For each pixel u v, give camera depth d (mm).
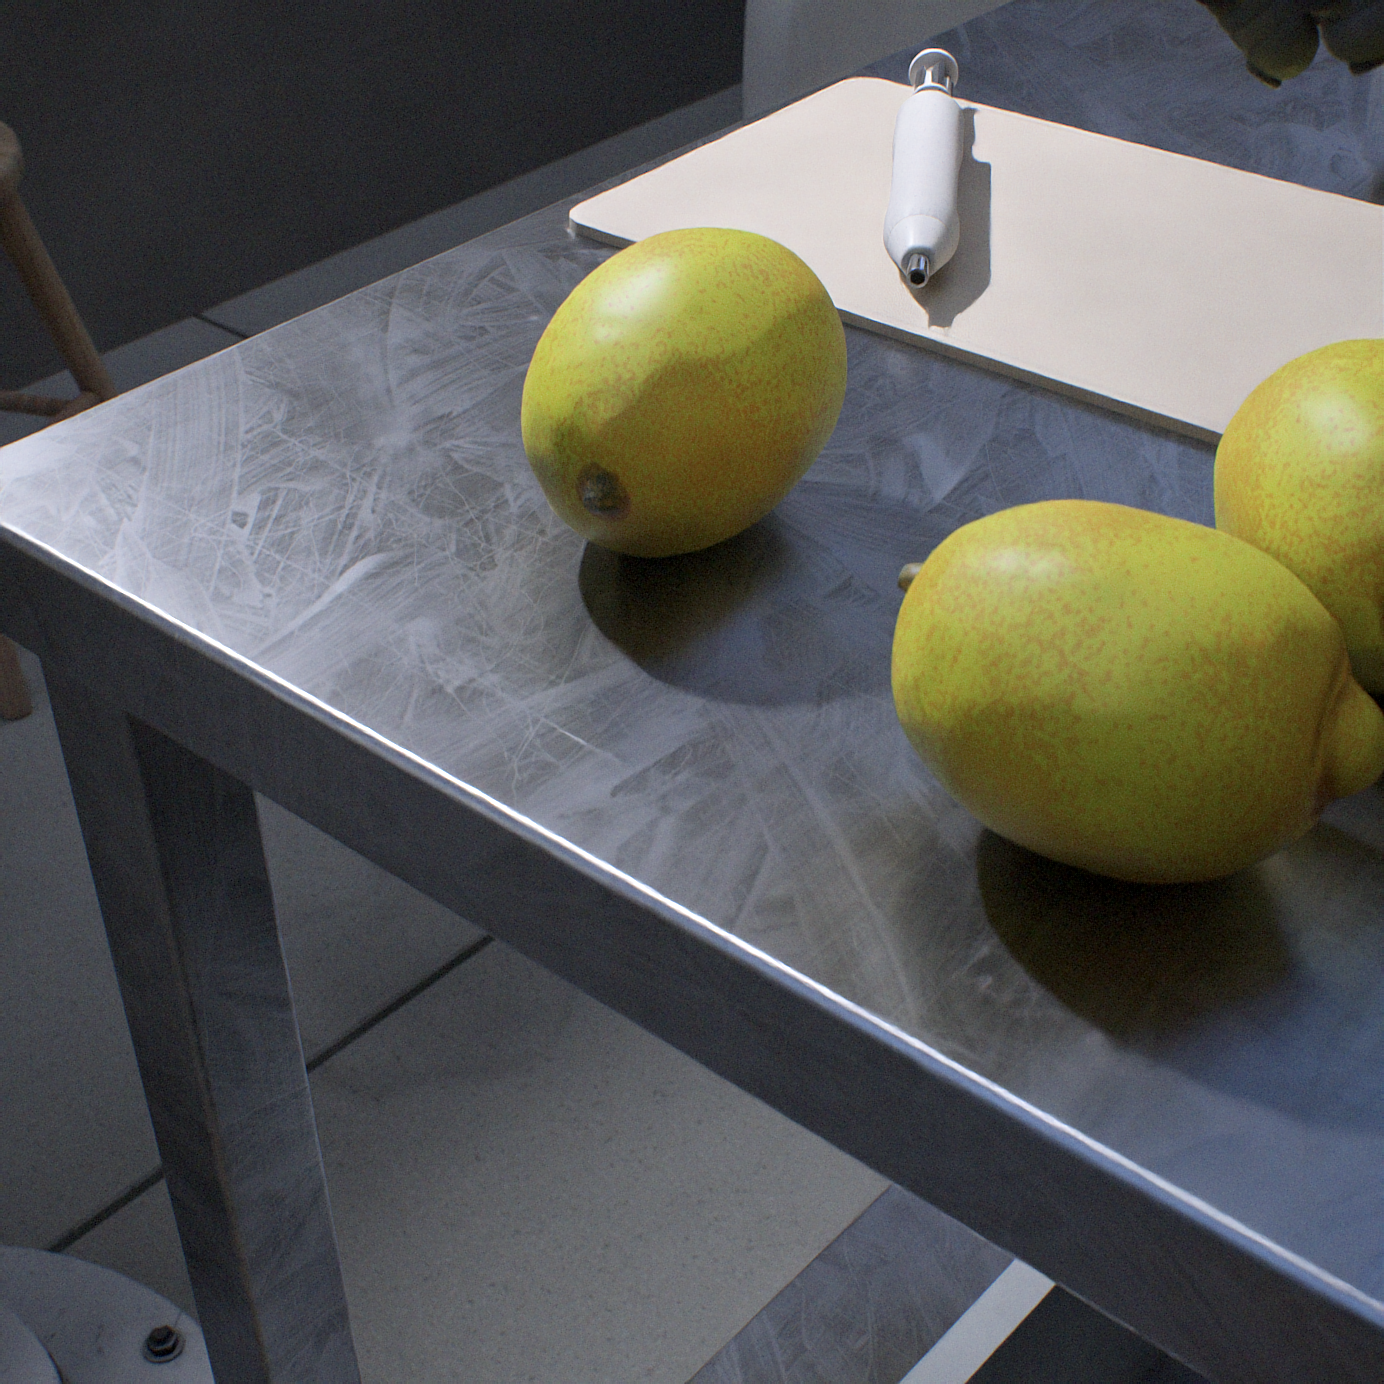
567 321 509
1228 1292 370
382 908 1723
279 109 2606
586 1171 1493
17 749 1907
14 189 1848
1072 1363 1025
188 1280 1422
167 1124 716
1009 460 579
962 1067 396
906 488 568
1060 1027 404
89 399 2042
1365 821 452
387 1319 1393
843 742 478
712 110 3154
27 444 598
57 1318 1342
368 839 502
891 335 640
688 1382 1112
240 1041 686
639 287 504
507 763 474
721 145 757
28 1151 1519
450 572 539
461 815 468
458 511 563
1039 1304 977
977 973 416
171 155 2512
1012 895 435
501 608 525
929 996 411
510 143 2925
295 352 641
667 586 532
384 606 527
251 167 2607
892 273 668
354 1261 1433
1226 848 404
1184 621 394
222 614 525
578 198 732
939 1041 401
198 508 567
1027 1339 978
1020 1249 404
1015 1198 398
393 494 571
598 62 2996
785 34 1860
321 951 1683
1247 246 679
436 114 2803
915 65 775
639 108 3096
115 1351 1321
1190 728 390
